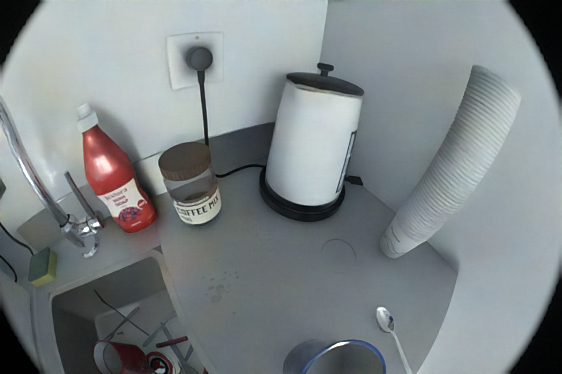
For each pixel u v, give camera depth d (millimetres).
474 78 73
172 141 277
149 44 152
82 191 188
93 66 112
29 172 64
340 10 232
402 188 306
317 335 165
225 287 205
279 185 285
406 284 210
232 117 325
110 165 161
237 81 281
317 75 203
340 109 189
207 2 152
